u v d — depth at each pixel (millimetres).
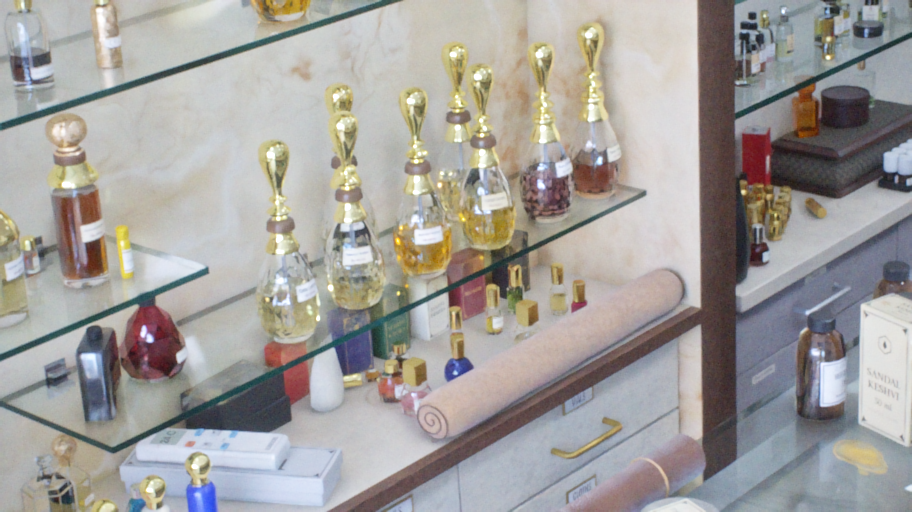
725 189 3031
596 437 2876
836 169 3485
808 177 3523
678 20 2801
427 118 2866
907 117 3642
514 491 2751
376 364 2818
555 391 2701
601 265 3049
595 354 2807
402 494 2495
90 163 2413
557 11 2946
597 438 2818
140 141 2466
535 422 2755
